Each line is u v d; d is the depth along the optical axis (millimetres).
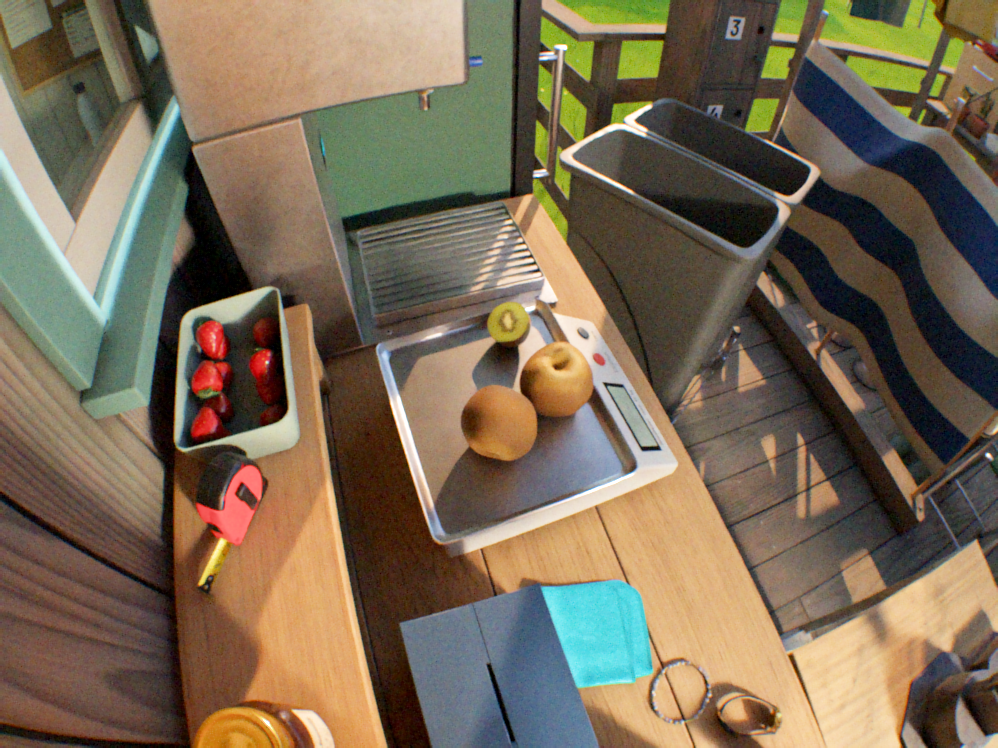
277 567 416
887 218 1260
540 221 938
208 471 396
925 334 1171
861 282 1436
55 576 261
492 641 416
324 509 451
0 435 243
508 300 807
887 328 1390
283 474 471
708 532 585
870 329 1489
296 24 389
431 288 791
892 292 1348
